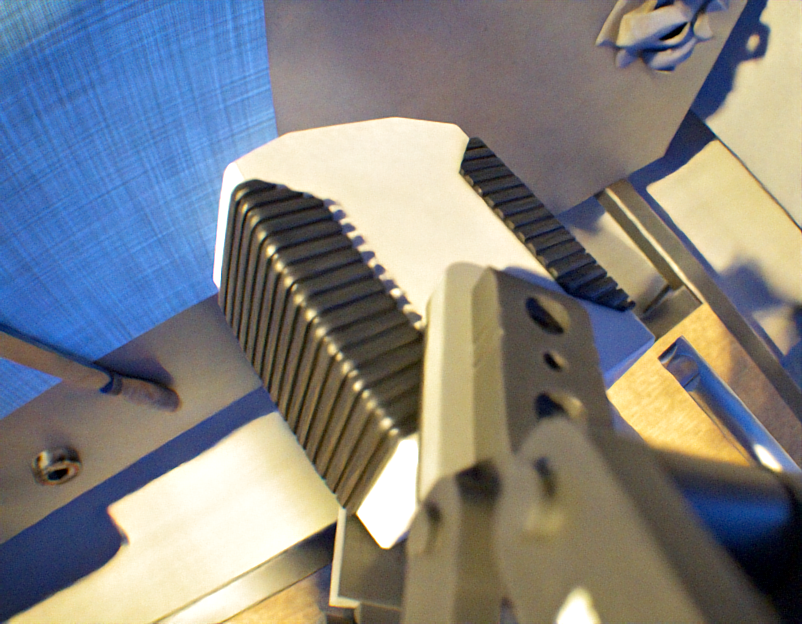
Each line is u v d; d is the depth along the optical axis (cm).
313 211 8.6
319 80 32.2
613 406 10.4
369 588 8.0
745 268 97.1
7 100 17.4
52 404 35.5
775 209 104.9
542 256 10.3
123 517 61.6
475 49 39.2
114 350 37.3
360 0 29.1
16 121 18.6
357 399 7.2
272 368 9.0
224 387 54.8
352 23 30.2
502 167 11.7
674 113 73.8
